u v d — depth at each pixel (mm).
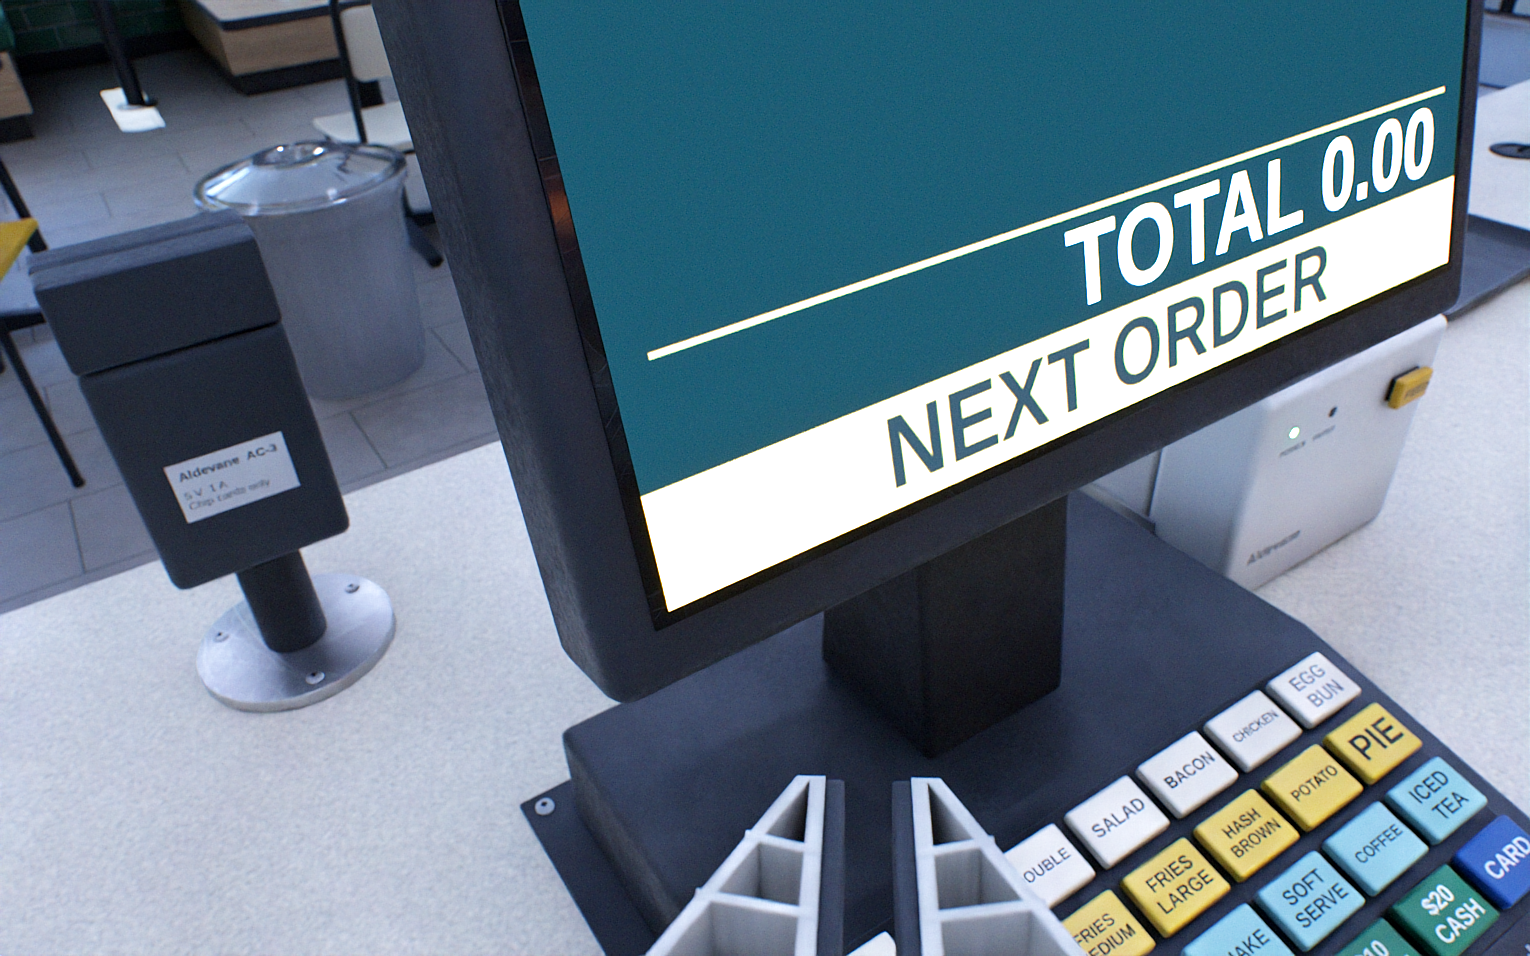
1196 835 391
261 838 485
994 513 297
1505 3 4917
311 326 2508
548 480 232
